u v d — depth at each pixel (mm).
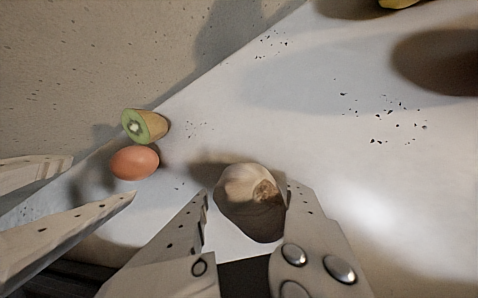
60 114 192
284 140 124
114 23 134
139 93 220
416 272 86
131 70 182
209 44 199
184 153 154
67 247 57
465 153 88
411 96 101
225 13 172
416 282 85
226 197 78
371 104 108
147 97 234
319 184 109
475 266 79
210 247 127
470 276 79
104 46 147
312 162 114
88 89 179
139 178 136
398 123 101
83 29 129
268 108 133
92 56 150
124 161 122
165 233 54
